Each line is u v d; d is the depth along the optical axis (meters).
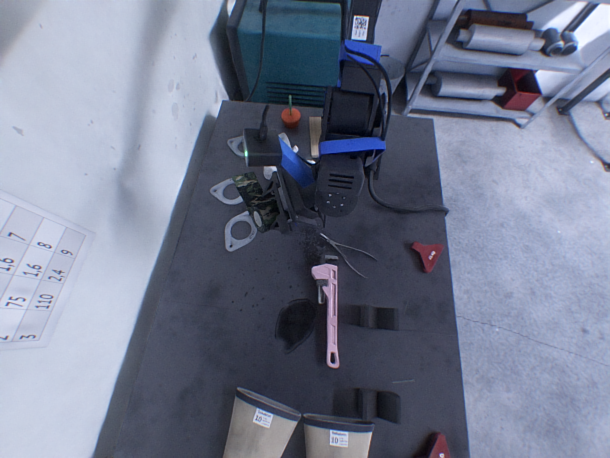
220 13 0.922
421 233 0.680
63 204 0.415
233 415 0.505
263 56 0.883
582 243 1.597
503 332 1.396
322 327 0.590
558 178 1.785
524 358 1.346
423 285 0.627
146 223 0.637
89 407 0.511
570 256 1.564
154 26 0.583
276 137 0.295
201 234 0.678
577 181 1.776
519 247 1.586
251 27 0.813
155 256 0.691
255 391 0.541
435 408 0.529
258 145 0.282
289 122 0.786
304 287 0.625
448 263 0.649
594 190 1.748
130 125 0.545
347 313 0.602
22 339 0.370
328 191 0.304
